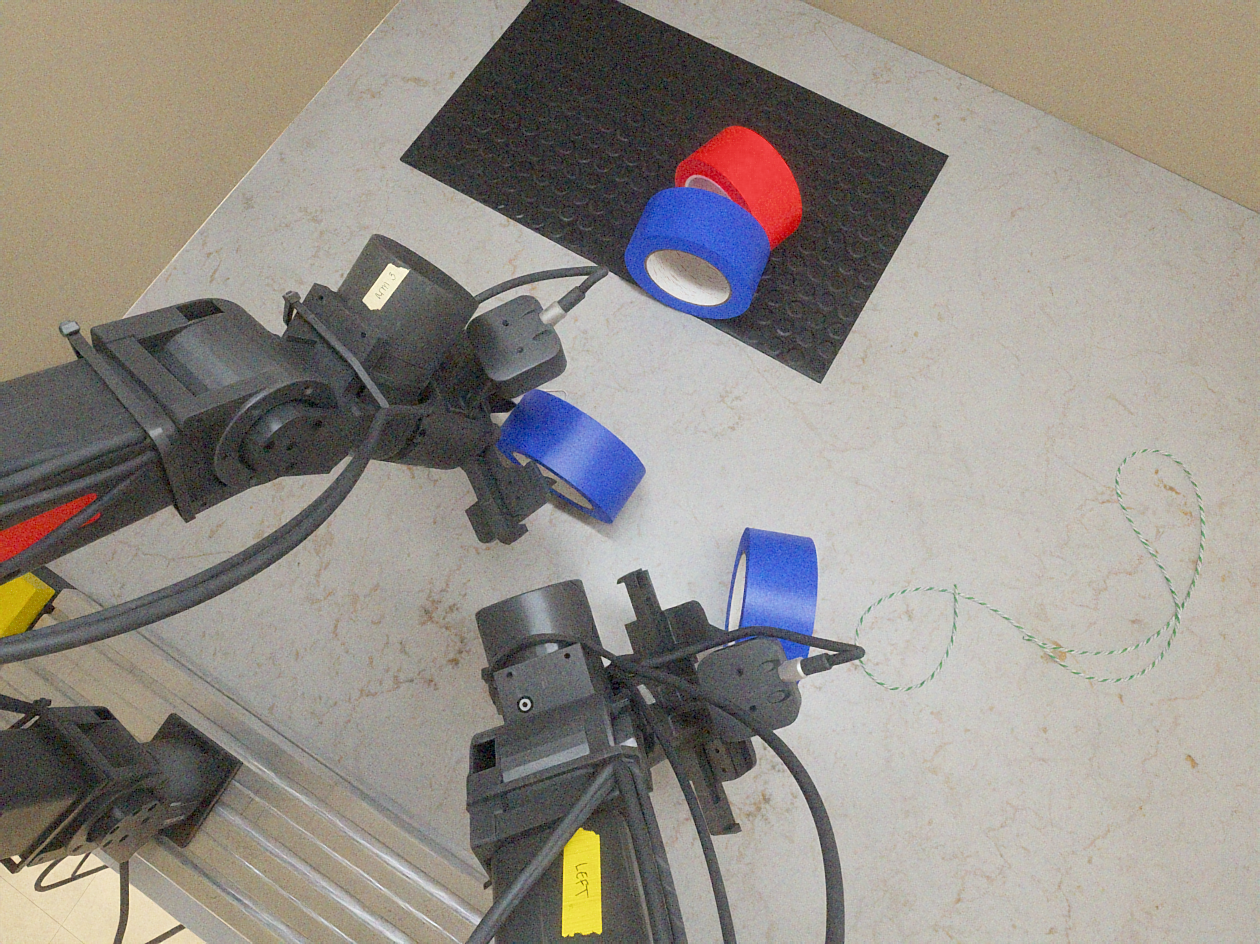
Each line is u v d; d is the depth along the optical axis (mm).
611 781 257
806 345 651
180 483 266
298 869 506
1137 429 632
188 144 634
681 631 459
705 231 550
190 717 536
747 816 549
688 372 648
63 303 606
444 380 422
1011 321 661
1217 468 622
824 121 718
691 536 608
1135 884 534
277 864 504
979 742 562
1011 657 580
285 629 588
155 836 513
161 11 554
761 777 556
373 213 695
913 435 631
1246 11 556
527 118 720
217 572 224
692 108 723
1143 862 538
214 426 274
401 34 755
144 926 1225
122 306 659
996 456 626
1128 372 647
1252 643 582
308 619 590
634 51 743
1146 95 656
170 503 280
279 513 614
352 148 716
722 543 606
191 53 593
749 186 573
